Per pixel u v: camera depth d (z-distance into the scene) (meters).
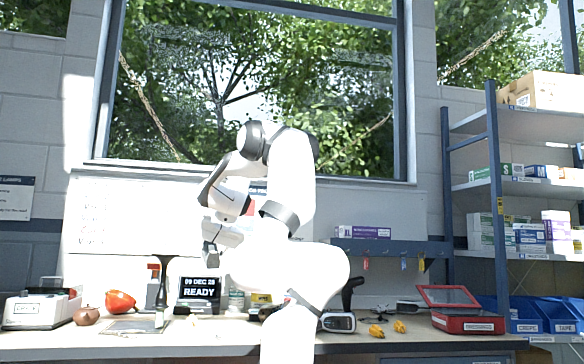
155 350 1.055
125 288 1.614
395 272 1.860
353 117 7.850
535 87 1.791
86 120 1.735
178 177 1.730
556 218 1.698
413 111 2.091
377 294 1.823
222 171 1.115
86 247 1.604
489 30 5.563
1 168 1.633
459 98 2.147
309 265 0.735
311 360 0.727
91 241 1.611
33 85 1.716
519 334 1.531
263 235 0.751
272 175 0.810
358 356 1.358
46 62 1.744
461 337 1.279
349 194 1.882
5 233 1.594
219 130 7.829
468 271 1.977
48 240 1.621
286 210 0.763
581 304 1.775
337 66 6.782
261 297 1.564
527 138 2.106
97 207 1.639
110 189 1.662
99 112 1.848
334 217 1.847
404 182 1.972
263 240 0.744
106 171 1.673
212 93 8.413
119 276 1.617
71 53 1.771
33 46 1.744
